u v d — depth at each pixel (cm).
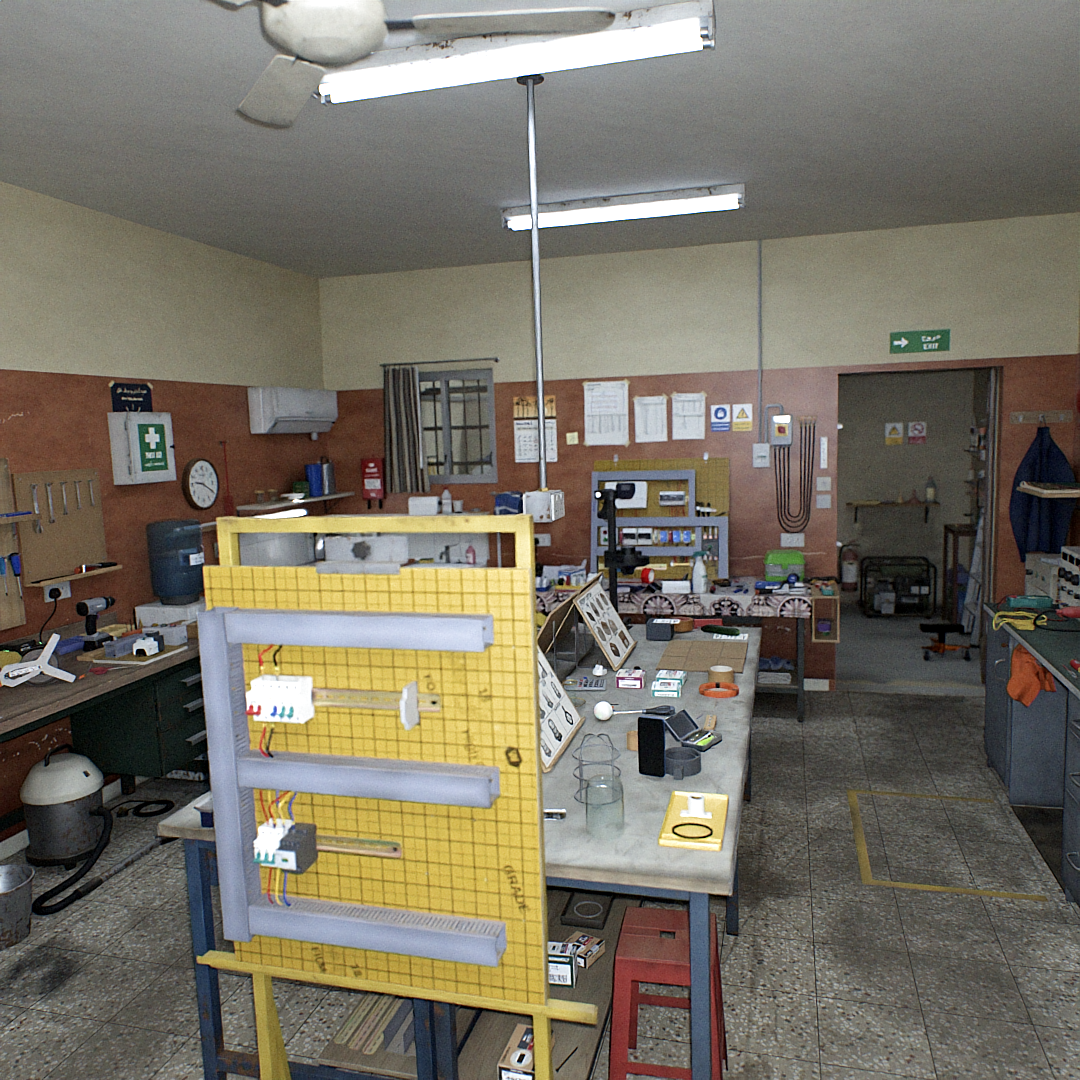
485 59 264.2
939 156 393.4
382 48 264.7
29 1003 284.3
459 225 493.1
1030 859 354.7
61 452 415.6
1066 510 523.8
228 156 360.2
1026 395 531.8
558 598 551.7
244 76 281.7
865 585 791.1
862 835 379.9
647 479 588.7
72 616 422.2
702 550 575.5
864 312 549.6
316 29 155.7
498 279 608.0
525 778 170.6
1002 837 373.9
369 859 182.2
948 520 829.8
